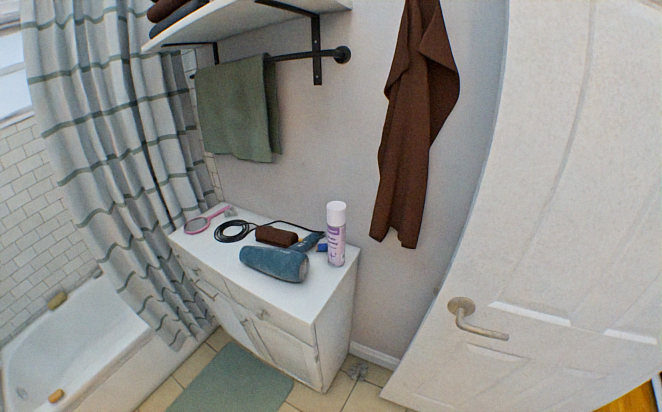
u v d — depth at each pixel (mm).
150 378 861
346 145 606
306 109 610
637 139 144
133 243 737
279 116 665
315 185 727
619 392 268
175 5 403
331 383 1025
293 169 740
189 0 394
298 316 526
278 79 603
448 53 357
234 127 645
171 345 948
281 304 556
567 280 283
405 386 750
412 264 686
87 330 962
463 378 555
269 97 608
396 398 861
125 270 726
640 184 159
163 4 400
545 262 298
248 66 530
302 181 745
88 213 561
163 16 446
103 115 505
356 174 635
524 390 452
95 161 557
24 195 642
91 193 563
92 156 542
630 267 196
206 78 616
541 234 291
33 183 684
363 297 884
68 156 465
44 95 328
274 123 636
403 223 568
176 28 397
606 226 213
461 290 417
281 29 519
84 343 920
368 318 942
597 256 236
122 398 693
